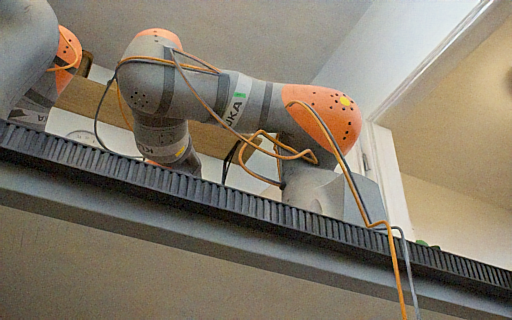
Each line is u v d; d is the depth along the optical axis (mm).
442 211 3566
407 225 1909
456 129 3245
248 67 2884
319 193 964
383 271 832
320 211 931
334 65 2727
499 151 3405
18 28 874
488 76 2885
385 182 1986
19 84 863
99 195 678
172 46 1057
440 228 3441
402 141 3353
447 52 1883
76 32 2724
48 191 648
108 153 677
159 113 1035
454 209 3646
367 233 811
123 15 2629
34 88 1317
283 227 741
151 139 1155
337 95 1094
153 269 897
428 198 3583
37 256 870
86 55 2560
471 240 3518
